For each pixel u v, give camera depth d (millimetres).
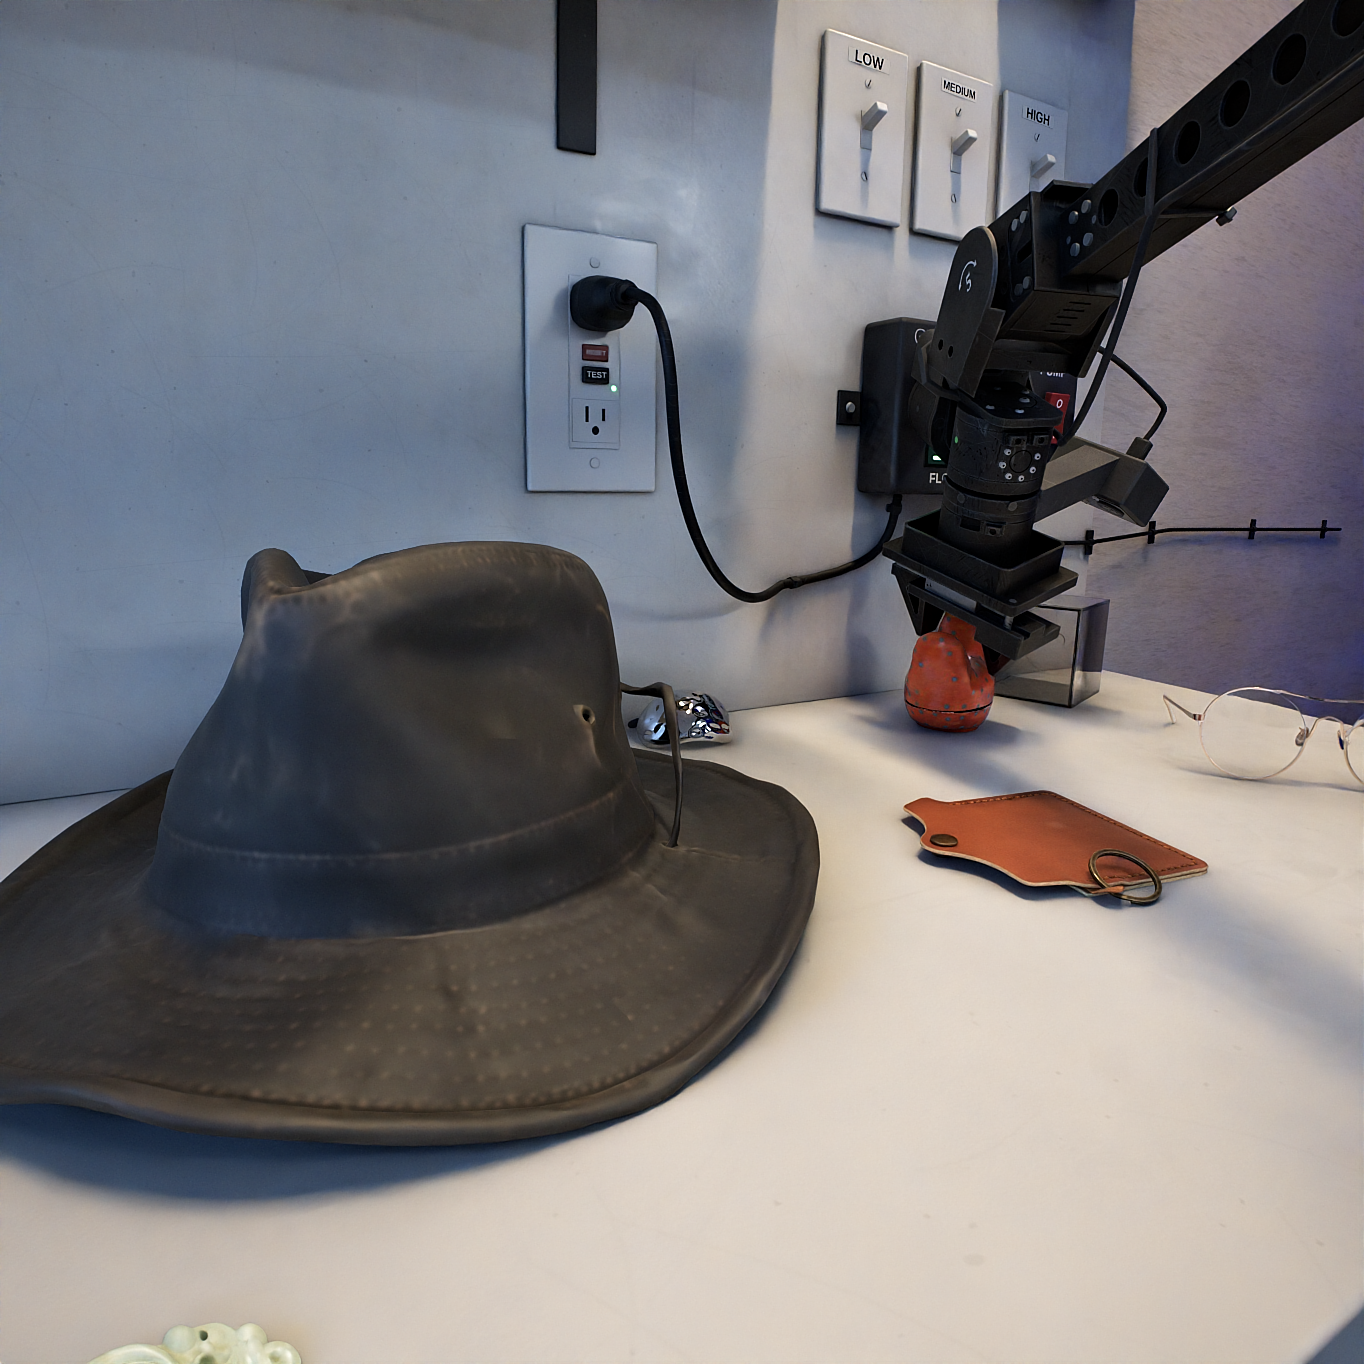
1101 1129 233
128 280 425
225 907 273
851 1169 219
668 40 531
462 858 280
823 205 599
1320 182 918
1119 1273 188
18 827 415
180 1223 196
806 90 583
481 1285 184
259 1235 194
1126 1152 224
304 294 465
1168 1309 178
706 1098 245
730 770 479
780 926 305
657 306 472
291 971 257
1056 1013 286
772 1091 248
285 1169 214
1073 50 690
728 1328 176
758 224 586
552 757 311
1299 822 453
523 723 310
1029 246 459
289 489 481
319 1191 208
